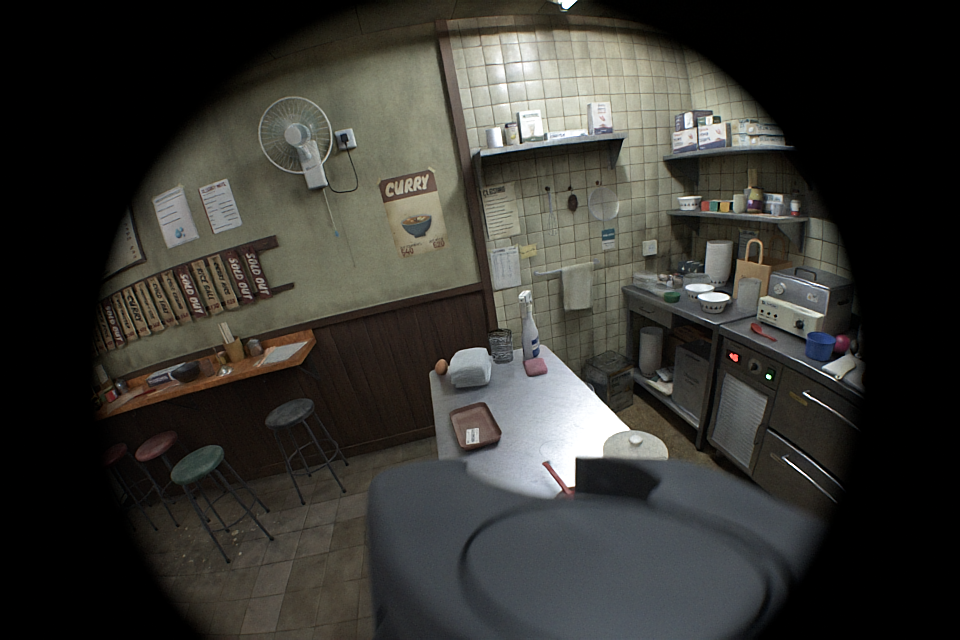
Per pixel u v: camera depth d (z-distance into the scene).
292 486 2.203
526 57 1.564
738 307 1.498
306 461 2.338
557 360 1.082
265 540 1.807
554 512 0.055
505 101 1.647
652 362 2.249
